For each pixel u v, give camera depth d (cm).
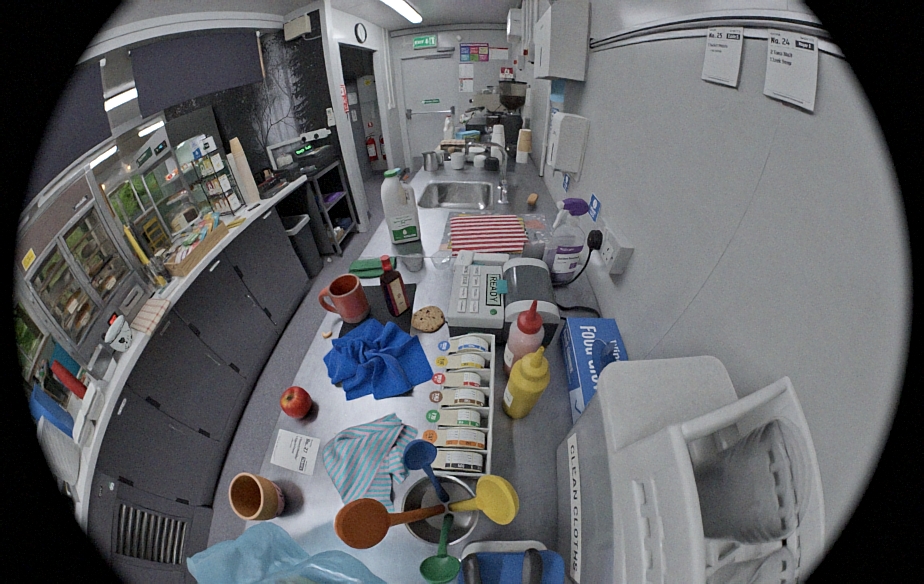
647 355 42.0
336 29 138.7
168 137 107.8
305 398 42.9
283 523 27.2
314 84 154.6
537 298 52.8
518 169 147.2
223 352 107.0
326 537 27.1
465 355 47.4
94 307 36.8
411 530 22.7
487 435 39.6
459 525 30.8
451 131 199.7
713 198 24.4
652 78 30.9
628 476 13.4
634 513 11.3
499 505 19.5
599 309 66.9
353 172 221.7
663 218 37.8
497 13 186.3
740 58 10.1
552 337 53.5
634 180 46.6
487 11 180.9
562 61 58.4
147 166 121.0
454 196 136.3
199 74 64.5
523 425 43.7
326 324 62.2
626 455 14.4
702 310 28.0
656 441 11.5
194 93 68.7
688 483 8.0
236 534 62.4
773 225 14.4
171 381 68.2
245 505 24.8
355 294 56.3
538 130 144.9
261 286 140.9
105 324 40.1
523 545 23.2
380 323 60.7
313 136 189.6
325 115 177.3
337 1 108.5
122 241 49.5
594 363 45.3
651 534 8.8
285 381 140.0
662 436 11.1
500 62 272.1
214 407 93.9
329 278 213.9
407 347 55.5
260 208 131.3
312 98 164.1
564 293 68.5
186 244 87.4
